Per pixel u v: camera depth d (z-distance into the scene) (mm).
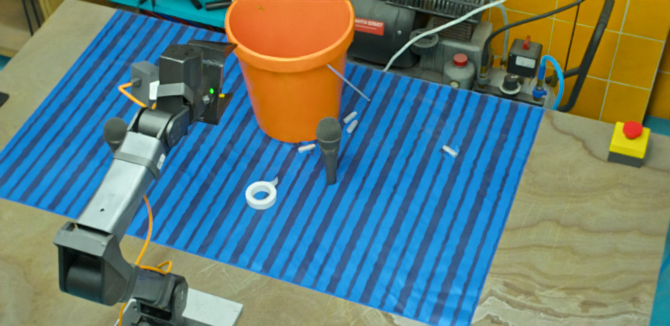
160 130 1499
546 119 2154
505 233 1946
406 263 1902
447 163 2074
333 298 1854
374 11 2746
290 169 2077
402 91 2227
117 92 2254
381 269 1895
